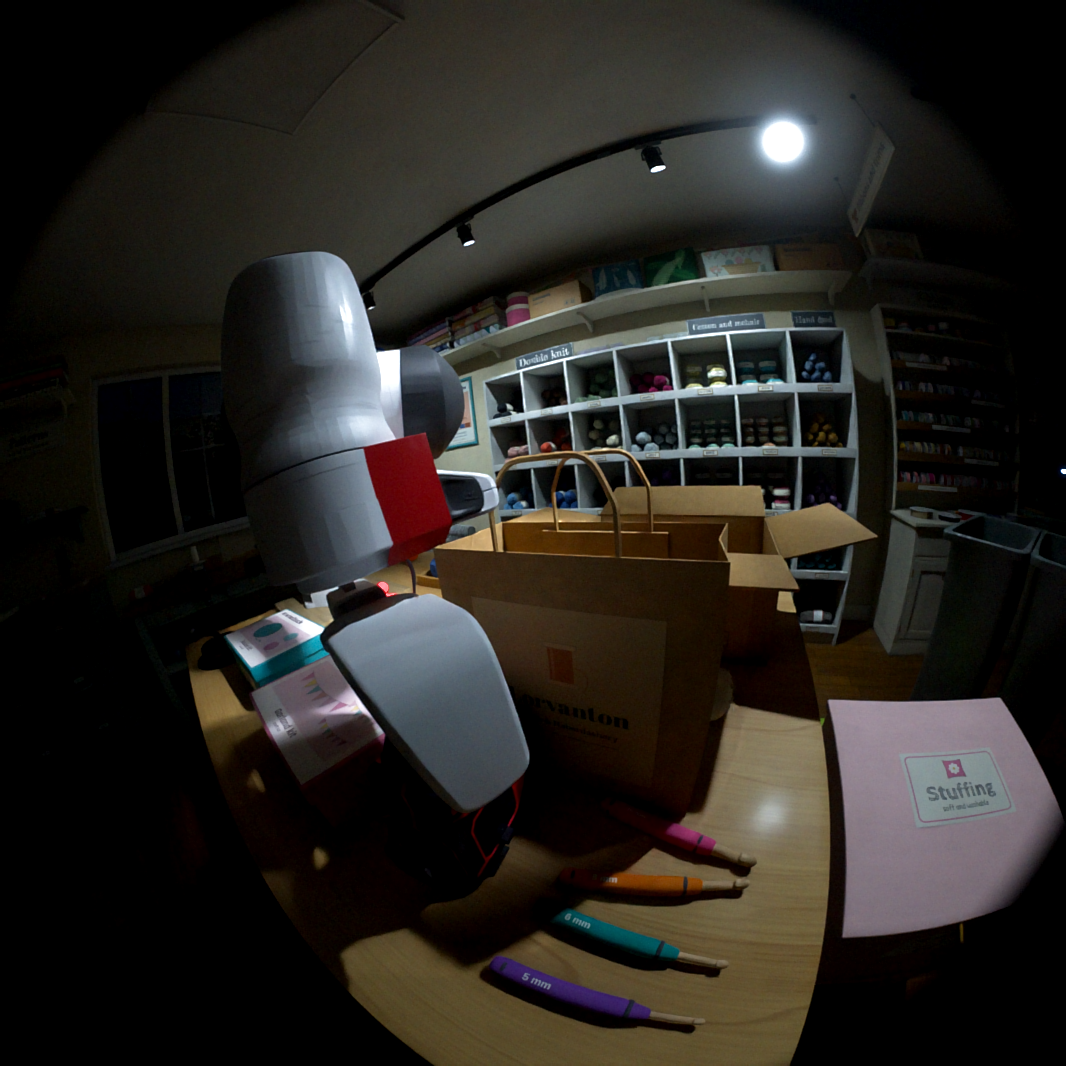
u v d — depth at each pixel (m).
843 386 1.120
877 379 1.201
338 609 0.192
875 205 0.653
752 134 0.573
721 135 0.635
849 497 1.304
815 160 0.573
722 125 0.563
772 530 0.486
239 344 0.100
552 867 0.197
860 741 0.345
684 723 0.202
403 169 0.848
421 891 0.173
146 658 1.222
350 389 0.132
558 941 0.133
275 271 0.099
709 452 1.584
